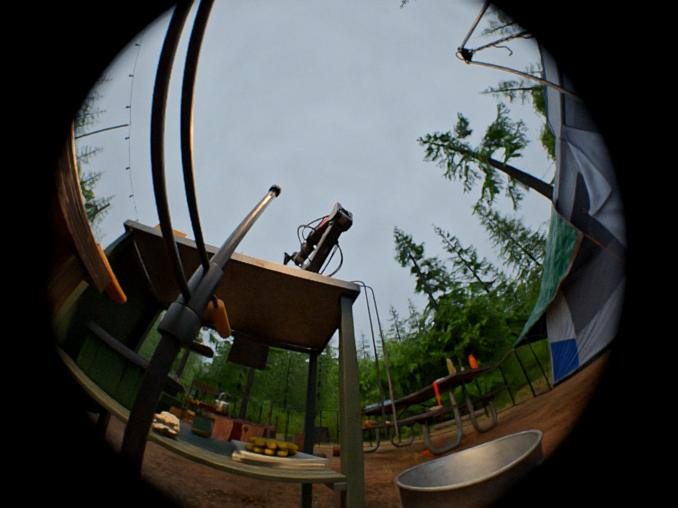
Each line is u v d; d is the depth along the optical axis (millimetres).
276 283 564
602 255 559
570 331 960
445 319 6426
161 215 91
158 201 84
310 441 460
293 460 229
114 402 124
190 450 141
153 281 582
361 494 148
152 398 74
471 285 10553
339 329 463
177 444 142
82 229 88
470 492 62
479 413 3197
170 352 110
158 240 458
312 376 679
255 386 11342
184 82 59
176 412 1989
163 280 575
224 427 1036
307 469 217
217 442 300
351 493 148
